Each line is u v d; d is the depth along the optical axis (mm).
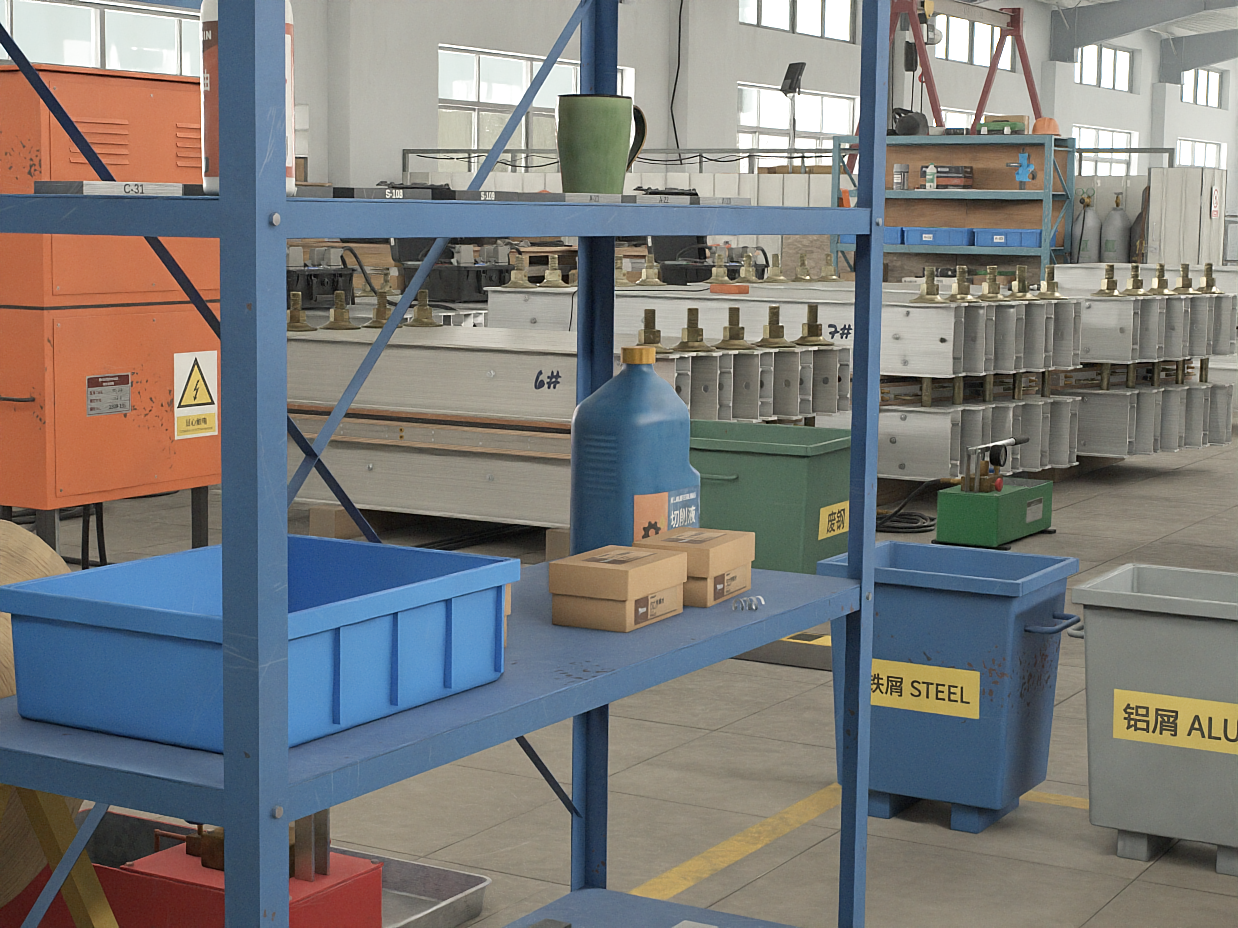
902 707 3625
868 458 2686
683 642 2321
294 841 2777
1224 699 3347
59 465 4710
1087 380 8426
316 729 1867
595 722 2954
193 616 1805
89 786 1791
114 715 1874
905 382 7584
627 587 2359
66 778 1803
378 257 13991
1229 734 3350
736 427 5829
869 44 2662
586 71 2842
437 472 6544
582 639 2330
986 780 3568
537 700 2053
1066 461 7913
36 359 4665
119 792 1775
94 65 16301
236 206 1652
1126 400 8245
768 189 17268
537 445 6284
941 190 15874
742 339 6415
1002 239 15674
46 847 2376
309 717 1857
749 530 5383
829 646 4938
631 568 2370
